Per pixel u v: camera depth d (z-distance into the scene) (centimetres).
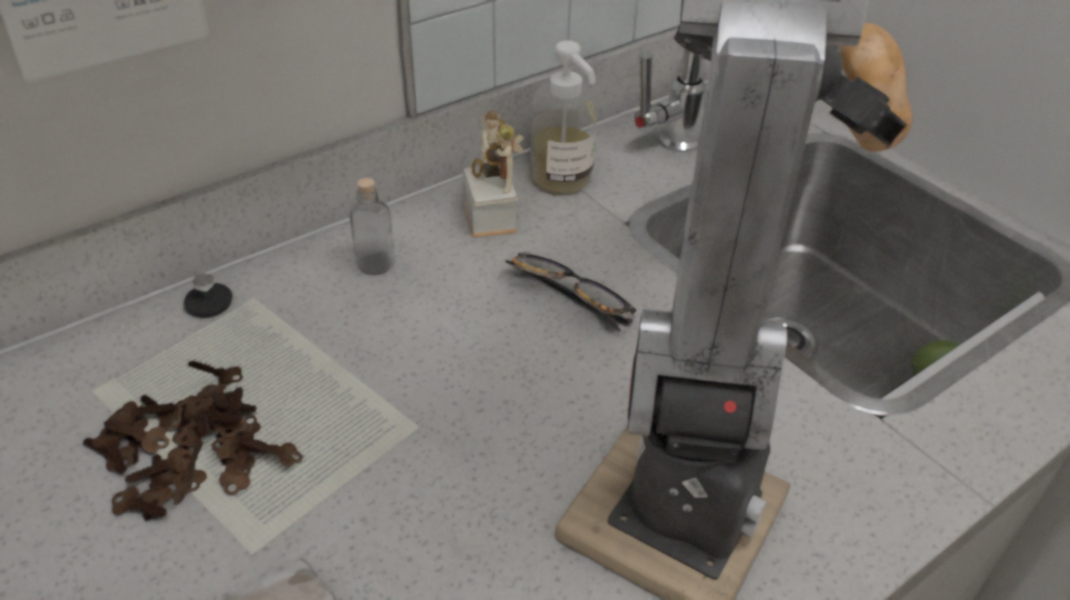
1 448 74.3
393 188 99.5
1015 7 91.8
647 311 58.3
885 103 75.1
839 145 111.3
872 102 74.8
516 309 87.9
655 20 110.7
